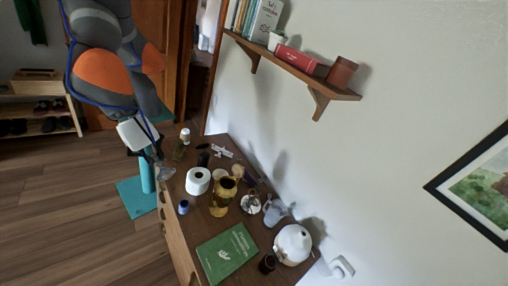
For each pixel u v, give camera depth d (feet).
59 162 5.070
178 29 6.013
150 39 5.718
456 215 1.462
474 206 1.348
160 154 2.008
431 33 1.420
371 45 1.786
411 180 1.692
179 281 3.619
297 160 2.800
